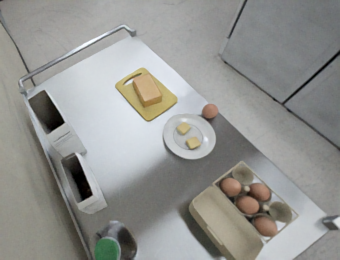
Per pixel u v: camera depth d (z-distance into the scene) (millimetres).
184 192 556
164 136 629
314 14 1038
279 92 1431
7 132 606
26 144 725
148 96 674
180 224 521
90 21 2413
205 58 1822
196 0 2232
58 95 816
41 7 2787
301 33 1134
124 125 694
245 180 533
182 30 2048
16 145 621
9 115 715
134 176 605
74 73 858
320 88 1183
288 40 1213
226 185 502
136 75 788
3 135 563
